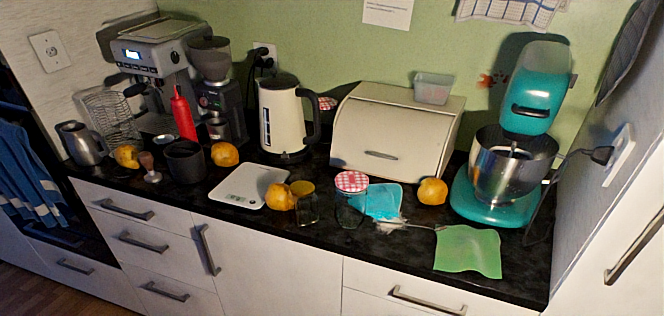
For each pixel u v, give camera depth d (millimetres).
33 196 1256
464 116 1192
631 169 619
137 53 1054
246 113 1370
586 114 1064
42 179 1250
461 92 1147
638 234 654
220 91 1098
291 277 1134
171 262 1352
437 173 1077
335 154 1137
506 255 919
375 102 1127
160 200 1091
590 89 1021
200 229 1095
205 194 1080
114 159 1207
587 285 762
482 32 1025
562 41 974
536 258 913
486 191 943
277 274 1151
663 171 575
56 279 1936
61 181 1260
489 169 892
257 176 1114
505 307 888
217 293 1383
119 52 1076
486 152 878
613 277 689
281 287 1192
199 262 1278
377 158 1097
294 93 1080
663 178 581
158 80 1150
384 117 1083
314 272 1074
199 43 1034
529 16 933
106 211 1281
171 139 1193
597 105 874
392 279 970
